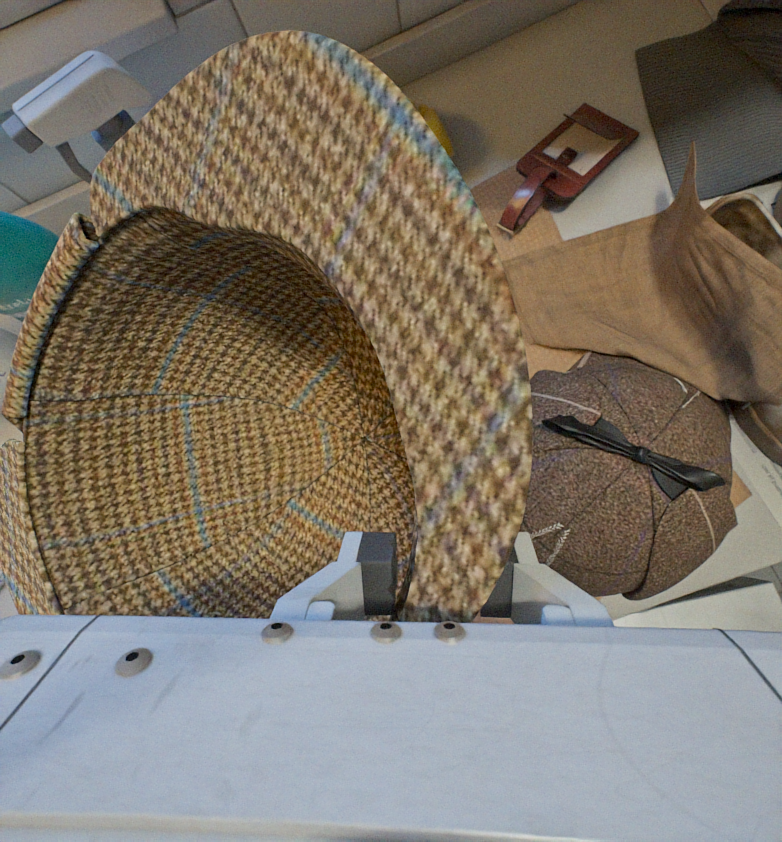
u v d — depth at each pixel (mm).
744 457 442
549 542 346
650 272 486
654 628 95
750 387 392
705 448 317
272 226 141
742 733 74
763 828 64
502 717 78
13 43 445
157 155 162
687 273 426
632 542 319
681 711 78
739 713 77
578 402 335
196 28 463
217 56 142
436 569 123
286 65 132
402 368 124
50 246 441
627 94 529
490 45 569
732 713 77
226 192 149
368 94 120
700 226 397
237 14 464
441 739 75
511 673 86
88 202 573
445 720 78
